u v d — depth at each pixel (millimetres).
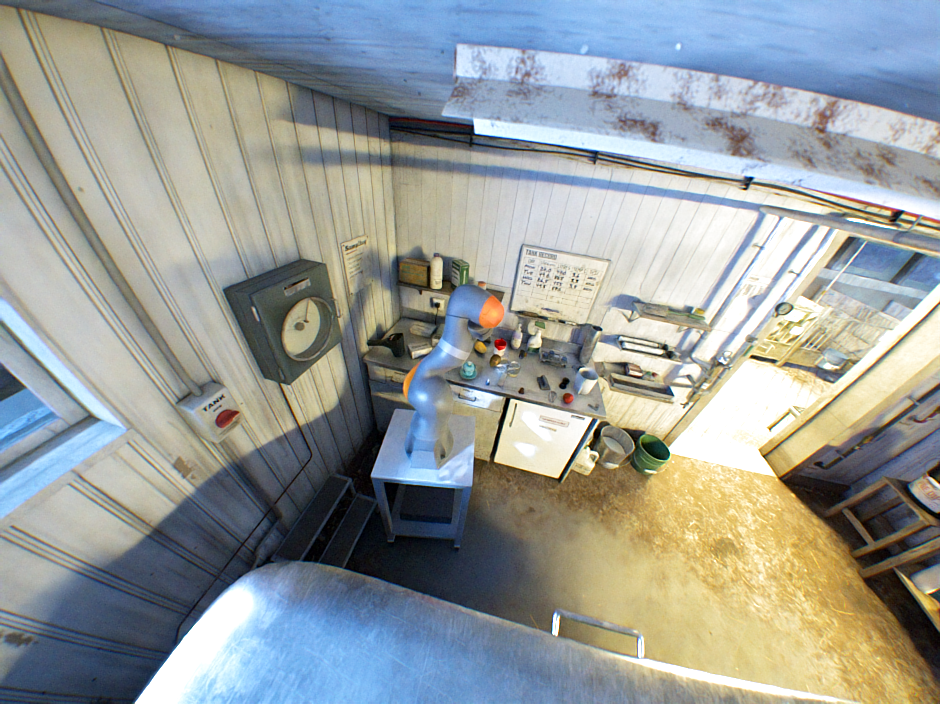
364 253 1503
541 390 1652
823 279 4634
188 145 643
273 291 857
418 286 1793
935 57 219
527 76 439
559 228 1587
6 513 449
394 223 1775
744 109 400
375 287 1716
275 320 888
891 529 1760
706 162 557
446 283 1891
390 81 724
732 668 1271
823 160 363
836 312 4361
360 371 1751
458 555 1597
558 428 1732
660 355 1757
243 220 826
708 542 1795
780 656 1313
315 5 352
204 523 887
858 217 1188
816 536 1877
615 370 1949
